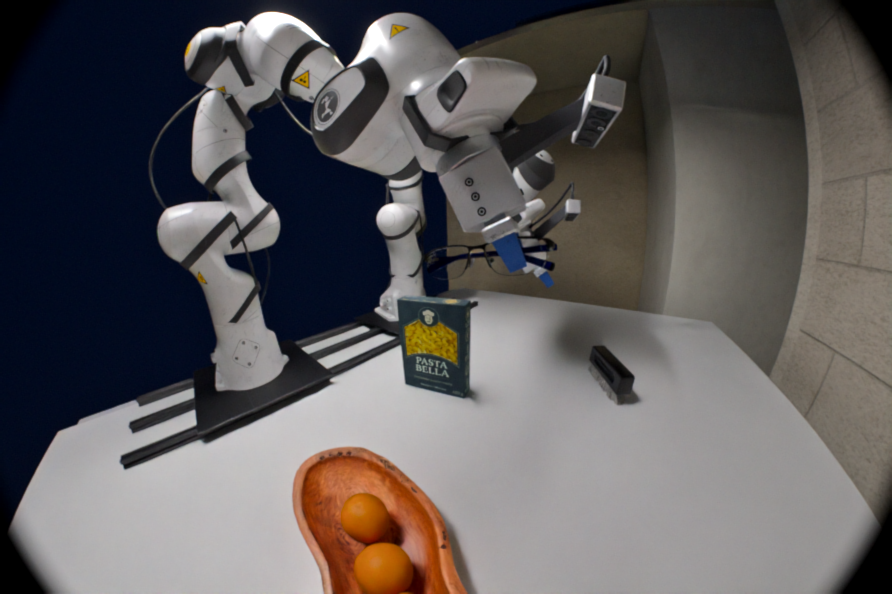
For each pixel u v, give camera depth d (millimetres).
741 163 543
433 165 218
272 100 350
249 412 336
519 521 204
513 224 171
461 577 149
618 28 711
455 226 2297
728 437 220
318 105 186
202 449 255
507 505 226
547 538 178
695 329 627
